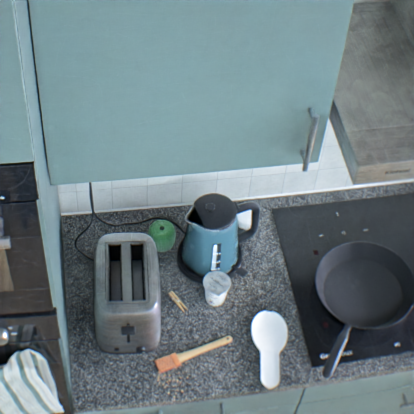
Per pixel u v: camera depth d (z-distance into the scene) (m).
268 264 2.225
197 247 2.117
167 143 1.681
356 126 1.639
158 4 1.433
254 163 1.755
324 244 2.263
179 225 2.321
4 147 1.273
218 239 2.079
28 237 1.436
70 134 1.633
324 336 2.045
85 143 1.656
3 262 1.646
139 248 2.069
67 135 1.634
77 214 2.358
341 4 1.476
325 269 2.176
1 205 1.367
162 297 2.151
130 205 2.363
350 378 1.971
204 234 2.076
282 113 1.657
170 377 1.975
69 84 1.541
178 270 2.215
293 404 2.091
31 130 1.282
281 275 2.197
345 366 1.985
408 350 2.003
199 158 1.724
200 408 2.031
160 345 2.044
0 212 1.379
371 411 2.207
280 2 1.458
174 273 2.208
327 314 2.094
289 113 1.659
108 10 1.431
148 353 2.026
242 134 1.687
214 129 1.667
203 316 2.106
